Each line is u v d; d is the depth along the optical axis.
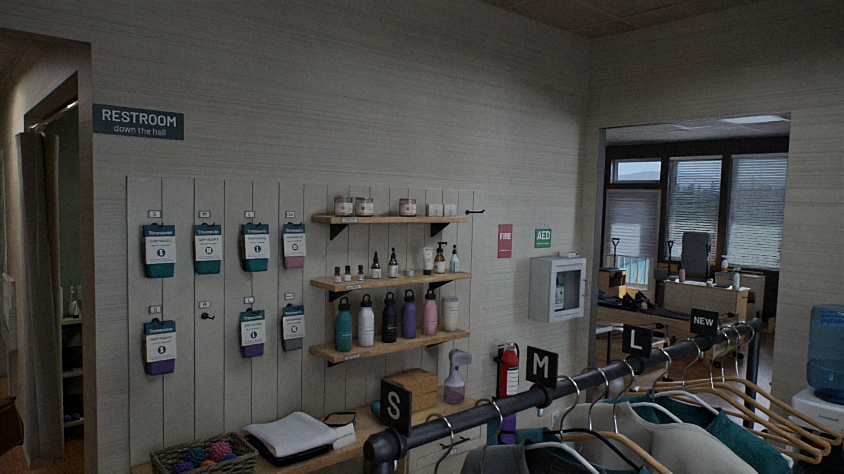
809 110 2.802
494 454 0.983
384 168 2.725
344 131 2.565
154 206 2.049
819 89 2.768
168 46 2.057
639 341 1.012
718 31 3.118
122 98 1.973
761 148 8.595
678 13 3.176
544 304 3.418
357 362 2.683
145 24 2.003
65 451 3.899
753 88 2.992
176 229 2.105
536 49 3.386
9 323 4.093
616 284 10.340
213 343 2.227
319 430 2.237
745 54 3.017
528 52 3.341
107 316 1.994
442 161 2.964
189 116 2.123
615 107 3.604
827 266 2.763
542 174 3.511
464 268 3.102
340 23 2.510
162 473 1.876
